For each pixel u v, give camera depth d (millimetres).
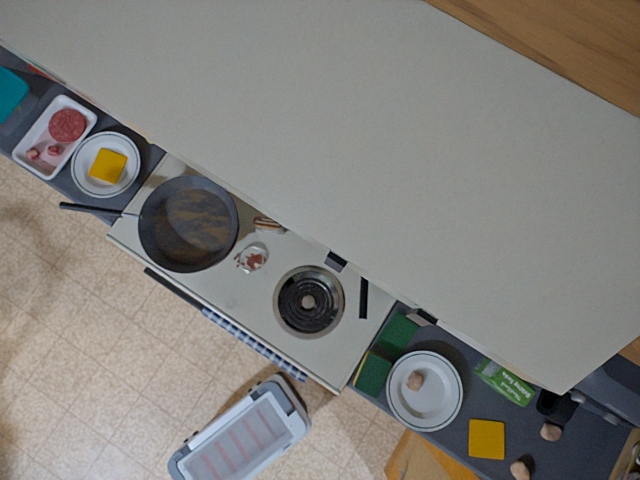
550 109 214
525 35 187
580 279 240
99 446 1808
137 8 272
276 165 280
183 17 264
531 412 962
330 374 980
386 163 254
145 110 300
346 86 245
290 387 1743
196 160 301
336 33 236
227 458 1547
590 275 238
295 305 999
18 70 1126
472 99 225
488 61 216
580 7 162
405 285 281
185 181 1024
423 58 226
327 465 1786
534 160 226
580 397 759
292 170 277
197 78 276
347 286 1016
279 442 1528
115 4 277
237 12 251
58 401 1842
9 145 1088
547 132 219
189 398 1839
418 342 991
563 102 211
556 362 264
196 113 286
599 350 252
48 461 1799
